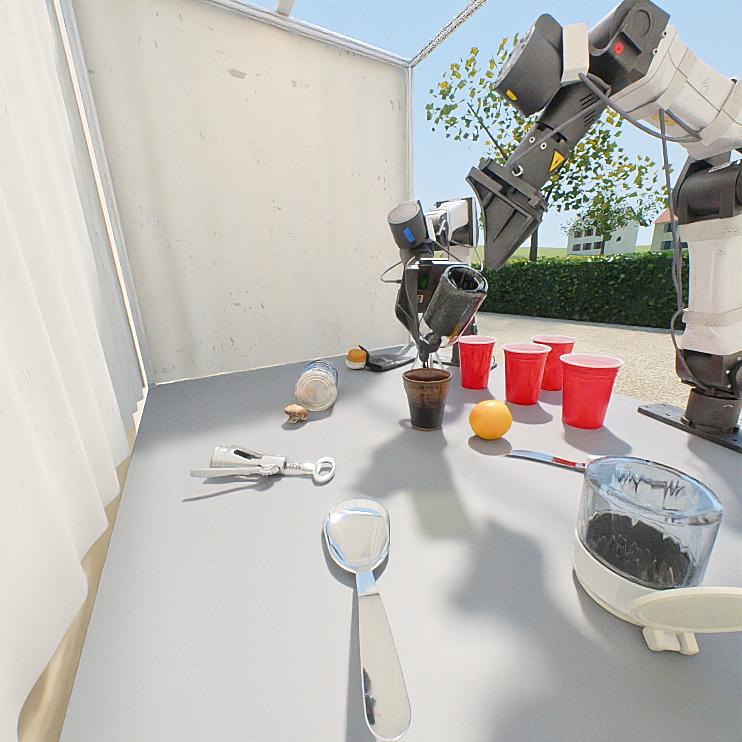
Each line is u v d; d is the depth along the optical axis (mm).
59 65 630
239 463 470
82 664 245
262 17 869
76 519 340
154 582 311
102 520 377
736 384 488
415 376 628
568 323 6974
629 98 391
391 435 583
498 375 905
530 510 386
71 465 340
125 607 287
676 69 367
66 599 274
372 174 1145
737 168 409
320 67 986
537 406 686
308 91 987
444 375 609
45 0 634
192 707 218
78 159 661
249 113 925
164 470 499
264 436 598
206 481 467
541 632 255
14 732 202
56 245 429
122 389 634
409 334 1349
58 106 572
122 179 818
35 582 244
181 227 895
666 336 5282
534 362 658
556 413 648
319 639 256
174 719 212
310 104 997
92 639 262
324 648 250
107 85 769
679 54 362
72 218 533
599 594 269
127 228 843
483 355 769
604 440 539
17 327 292
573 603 276
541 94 353
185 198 891
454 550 334
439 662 238
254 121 934
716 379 497
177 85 836
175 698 223
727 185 417
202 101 864
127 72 787
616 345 4786
